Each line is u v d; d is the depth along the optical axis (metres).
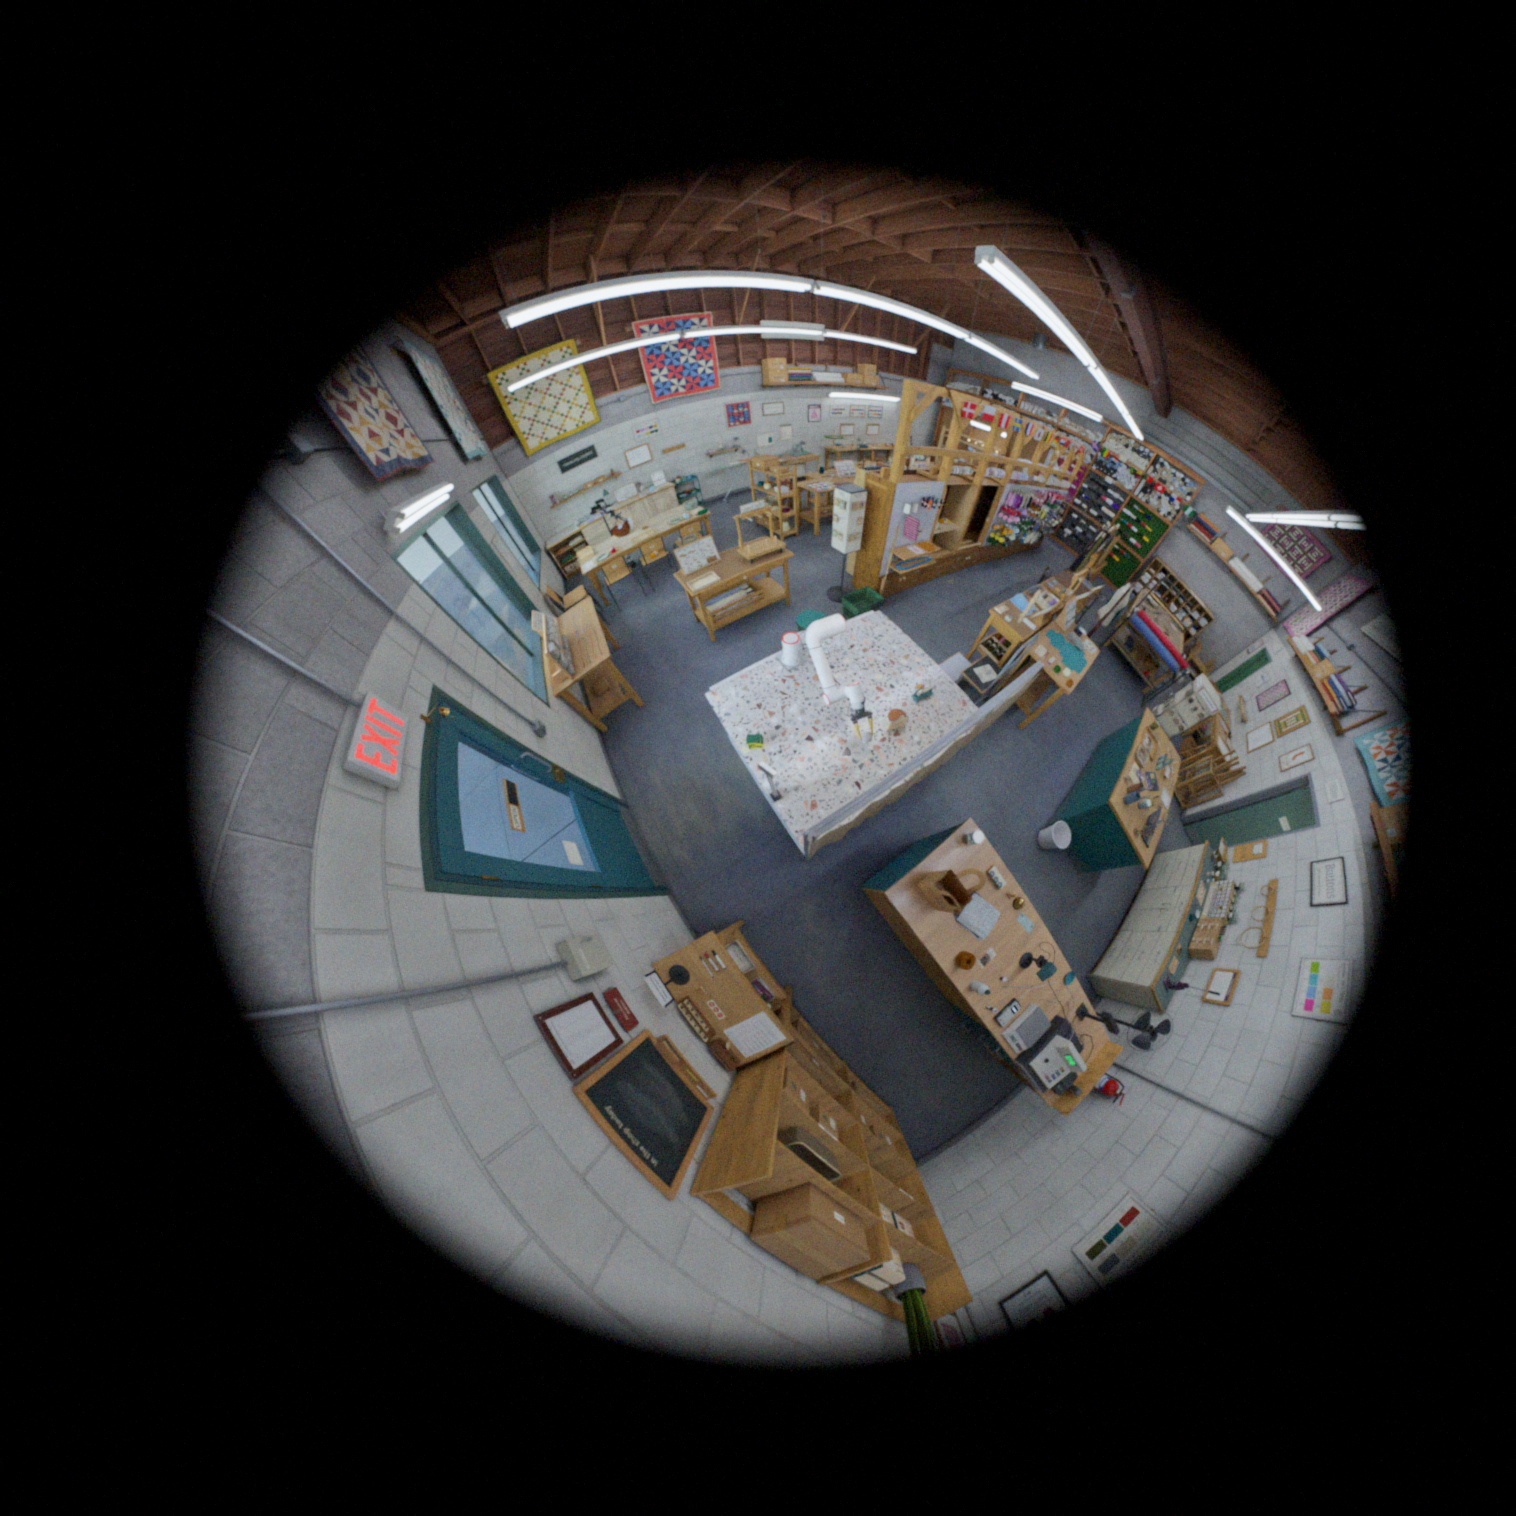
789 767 1.874
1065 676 2.149
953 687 2.079
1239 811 1.322
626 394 2.238
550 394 1.510
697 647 3.363
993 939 1.382
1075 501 3.796
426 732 0.650
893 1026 1.904
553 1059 0.466
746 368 2.652
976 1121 1.331
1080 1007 1.088
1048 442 1.902
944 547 3.576
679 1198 0.287
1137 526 2.904
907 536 2.669
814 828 1.043
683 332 1.272
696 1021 1.235
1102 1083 0.793
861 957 2.167
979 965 1.331
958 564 3.829
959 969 1.335
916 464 4.019
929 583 3.804
